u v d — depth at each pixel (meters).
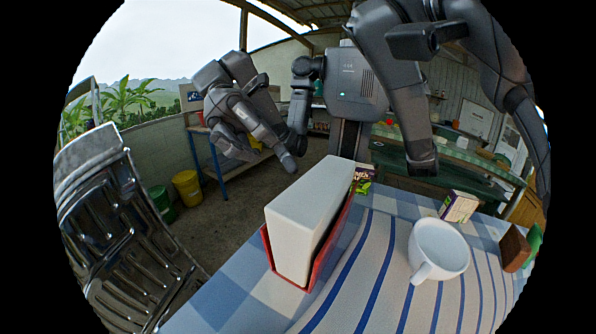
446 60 1.708
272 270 0.164
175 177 1.129
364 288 0.145
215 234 0.998
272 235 0.116
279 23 1.745
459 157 0.890
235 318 0.107
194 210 1.194
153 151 0.955
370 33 0.099
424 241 0.178
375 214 0.266
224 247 0.909
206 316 0.100
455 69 1.683
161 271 0.333
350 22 0.111
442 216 0.235
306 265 0.111
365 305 0.125
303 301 0.134
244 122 0.189
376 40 0.104
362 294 0.138
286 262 0.129
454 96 1.974
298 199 0.114
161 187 0.968
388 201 0.304
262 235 0.123
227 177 1.359
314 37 2.810
